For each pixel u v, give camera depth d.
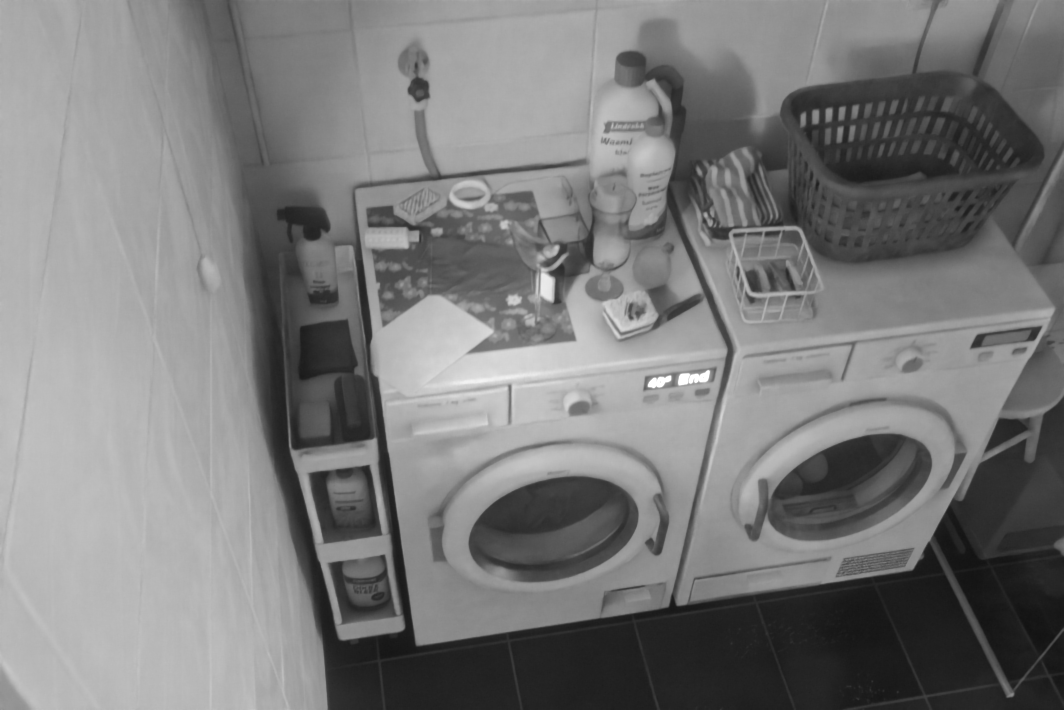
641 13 1.934
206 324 1.365
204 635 1.084
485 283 1.892
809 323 1.841
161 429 1.012
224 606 1.221
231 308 1.625
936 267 1.935
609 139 1.937
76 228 0.807
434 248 1.937
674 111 2.057
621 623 2.458
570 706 2.327
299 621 1.985
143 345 0.983
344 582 2.416
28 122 0.722
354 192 2.058
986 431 2.133
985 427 2.121
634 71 1.843
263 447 1.792
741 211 1.909
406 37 1.889
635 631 2.444
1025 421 2.699
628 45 1.979
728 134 2.175
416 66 1.876
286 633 1.764
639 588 2.367
